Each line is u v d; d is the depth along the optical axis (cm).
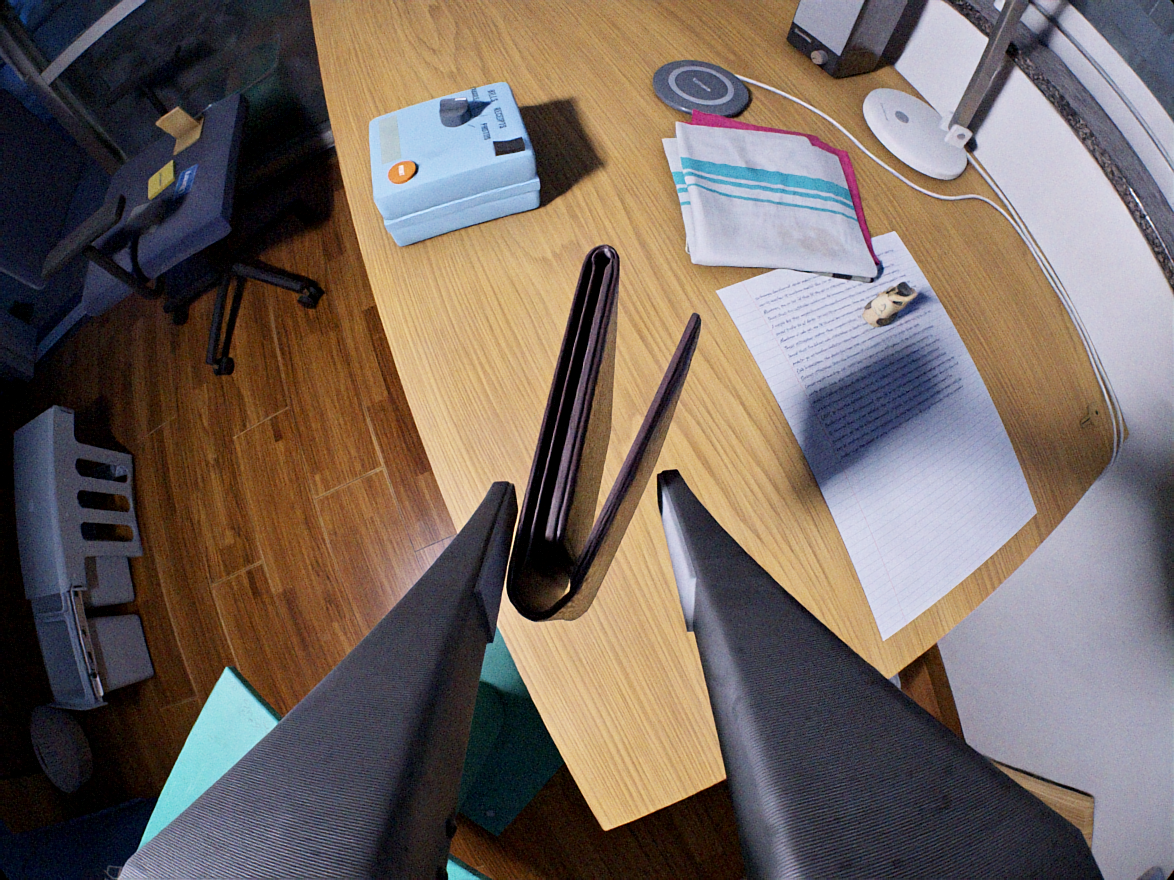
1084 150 29.2
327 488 109.2
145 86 66.5
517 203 37.9
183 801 27.1
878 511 34.2
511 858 89.4
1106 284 34.4
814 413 35.9
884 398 36.2
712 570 7.4
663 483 10.6
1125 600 40.1
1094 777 42.7
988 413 36.1
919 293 38.6
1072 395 36.8
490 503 10.2
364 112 43.4
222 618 101.0
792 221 38.5
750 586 6.9
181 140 77.0
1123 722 38.1
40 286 57.4
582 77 44.2
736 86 43.1
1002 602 69.3
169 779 27.5
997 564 33.1
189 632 99.6
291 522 107.2
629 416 35.7
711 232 36.9
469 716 6.2
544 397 36.0
